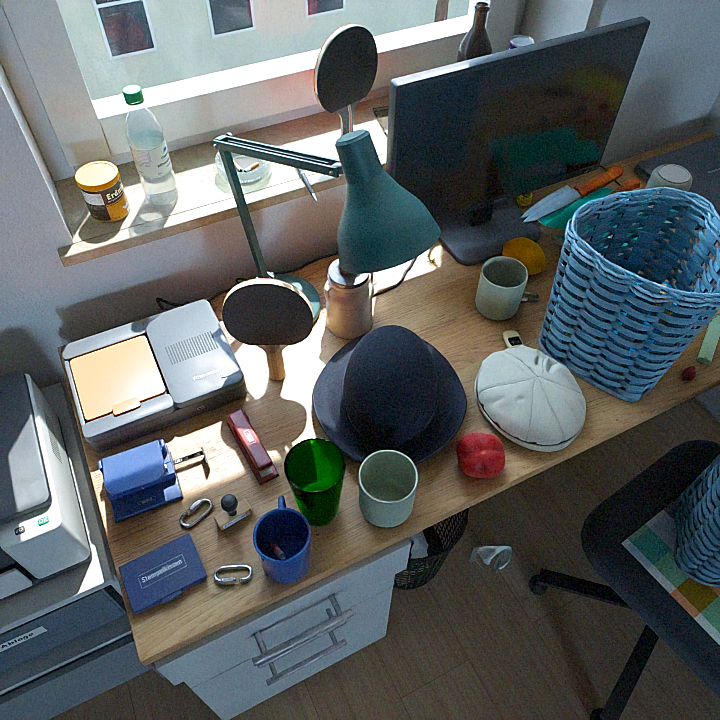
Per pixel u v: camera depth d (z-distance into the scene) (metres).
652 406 1.147
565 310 1.106
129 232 1.149
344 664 1.556
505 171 1.281
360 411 1.019
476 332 1.252
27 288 1.154
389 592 1.278
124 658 1.367
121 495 1.008
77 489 1.164
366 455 1.075
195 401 1.089
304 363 1.200
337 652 1.445
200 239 1.252
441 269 1.361
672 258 1.148
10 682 1.257
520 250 1.305
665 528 1.285
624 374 1.113
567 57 1.136
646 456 1.925
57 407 1.275
